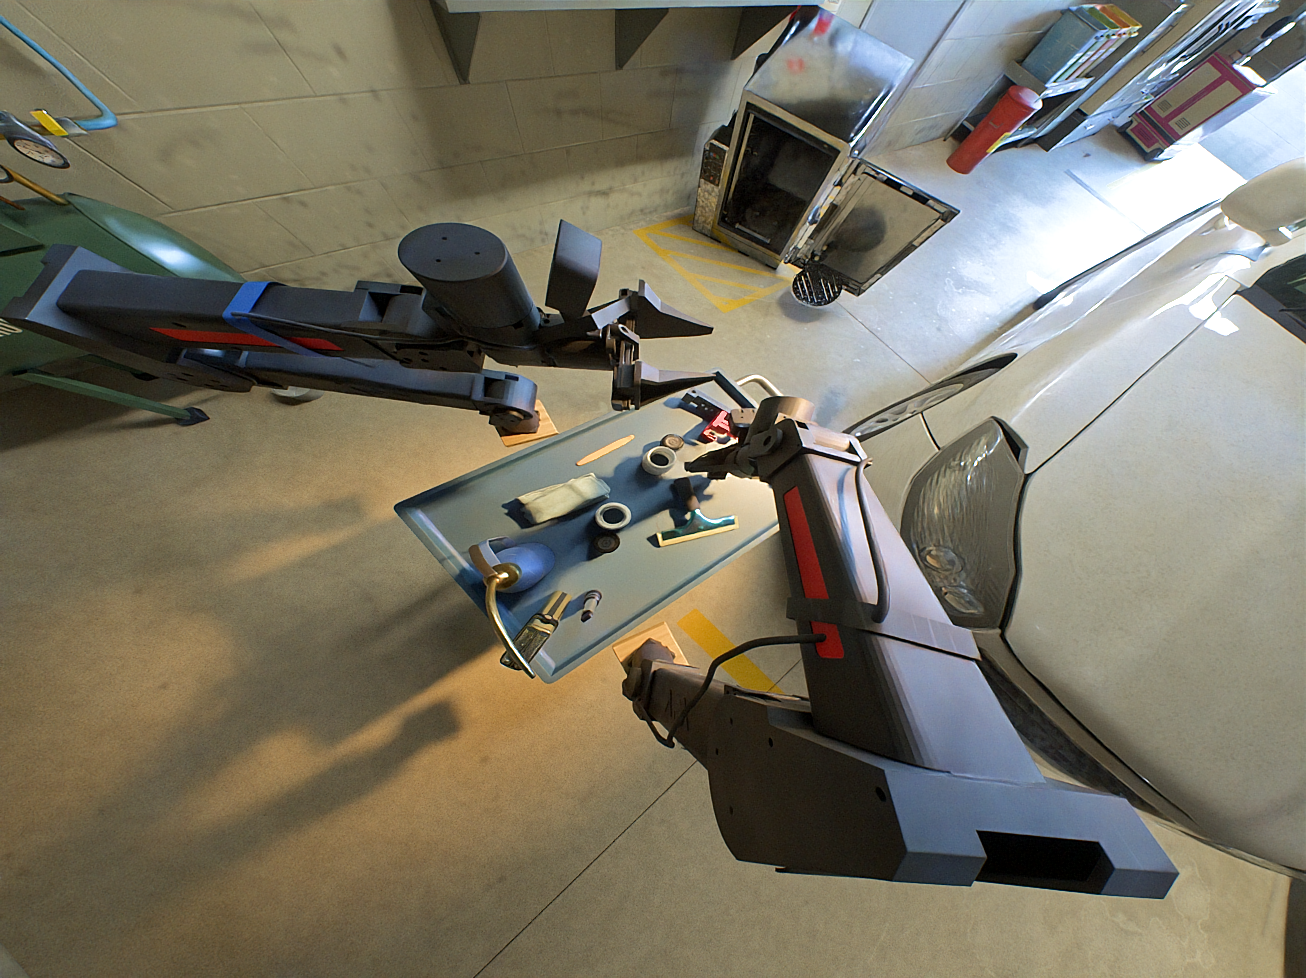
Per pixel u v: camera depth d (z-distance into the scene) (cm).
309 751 89.5
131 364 23.8
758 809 10.1
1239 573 58.1
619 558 46.4
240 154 82.3
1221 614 57.1
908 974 102.5
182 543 96.7
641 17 93.1
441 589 106.6
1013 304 219.4
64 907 74.2
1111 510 60.6
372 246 116.3
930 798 7.0
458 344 22.2
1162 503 60.8
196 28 65.4
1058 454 63.3
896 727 8.6
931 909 108.8
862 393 168.7
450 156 105.4
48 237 63.3
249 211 92.1
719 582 125.7
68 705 83.0
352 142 90.9
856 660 10.5
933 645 10.5
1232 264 81.4
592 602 38.6
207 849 80.9
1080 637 57.9
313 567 101.4
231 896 79.6
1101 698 56.9
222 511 100.8
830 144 111.8
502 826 93.1
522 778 97.1
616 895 93.9
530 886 90.8
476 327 20.0
